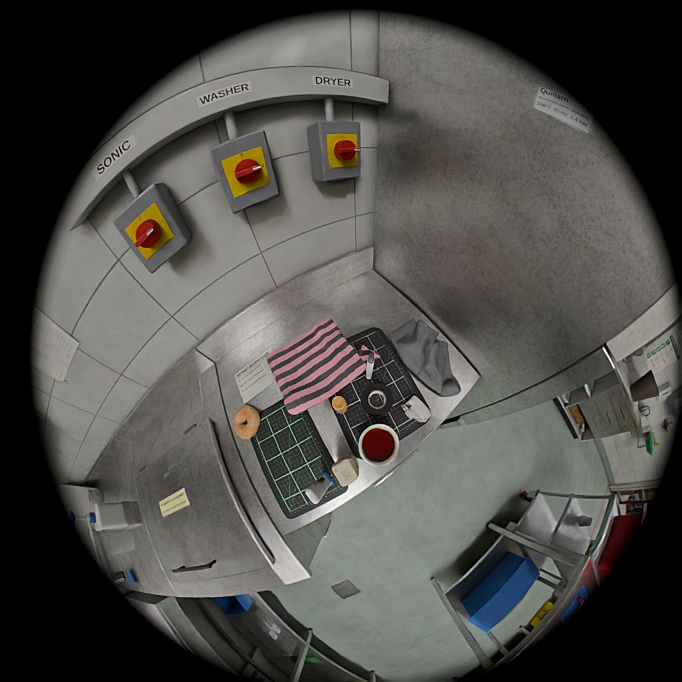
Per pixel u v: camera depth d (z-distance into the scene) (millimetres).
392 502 961
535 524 507
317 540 347
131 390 245
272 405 399
